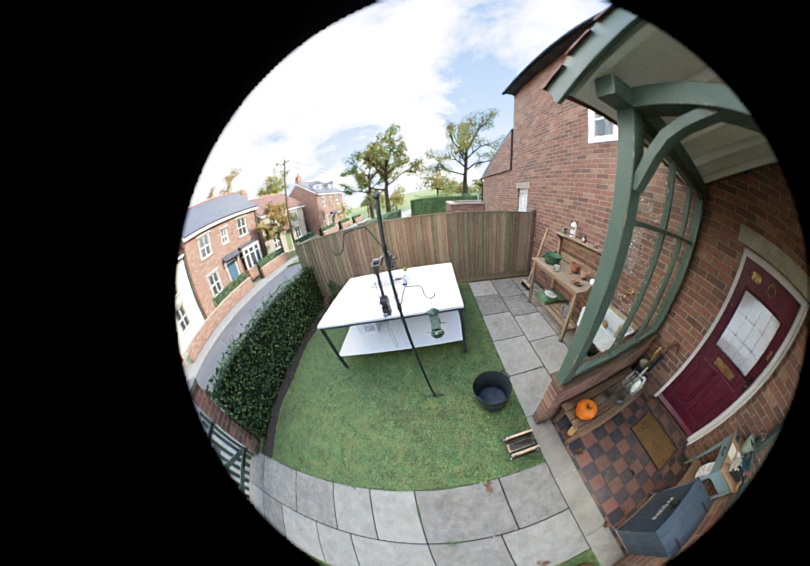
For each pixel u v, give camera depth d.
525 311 3.056
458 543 0.432
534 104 2.275
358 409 1.374
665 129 0.196
